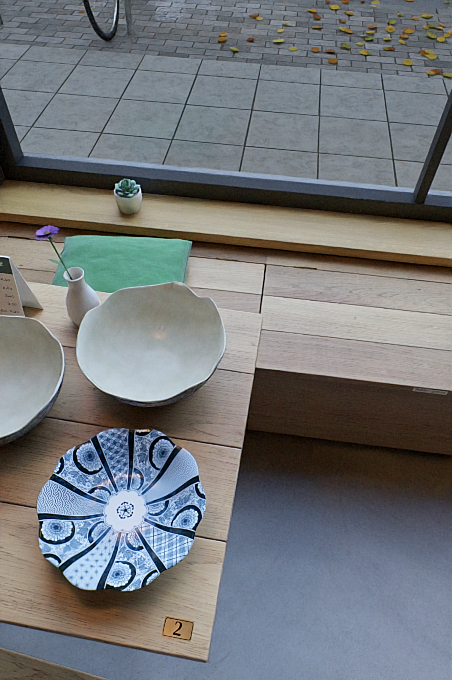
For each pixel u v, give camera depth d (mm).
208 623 658
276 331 1351
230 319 988
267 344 1319
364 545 1439
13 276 867
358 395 1354
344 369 1274
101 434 770
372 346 1323
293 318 1378
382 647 1282
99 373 841
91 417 845
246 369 914
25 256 1508
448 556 1426
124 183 1497
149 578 644
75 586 637
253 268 1498
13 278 870
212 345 874
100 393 875
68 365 910
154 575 646
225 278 1469
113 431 774
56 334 955
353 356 1301
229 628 1301
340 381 1271
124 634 648
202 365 871
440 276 1495
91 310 859
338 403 1398
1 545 713
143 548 699
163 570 650
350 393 1352
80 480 748
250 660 1258
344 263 1521
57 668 856
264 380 1356
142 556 687
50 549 665
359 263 1523
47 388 837
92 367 835
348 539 1449
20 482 771
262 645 1279
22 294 955
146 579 643
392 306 1414
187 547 669
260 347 1312
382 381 1254
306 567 1398
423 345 1329
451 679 1243
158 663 1250
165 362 898
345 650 1276
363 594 1359
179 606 669
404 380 1257
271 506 1504
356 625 1312
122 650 1265
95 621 656
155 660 1253
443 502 1524
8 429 799
